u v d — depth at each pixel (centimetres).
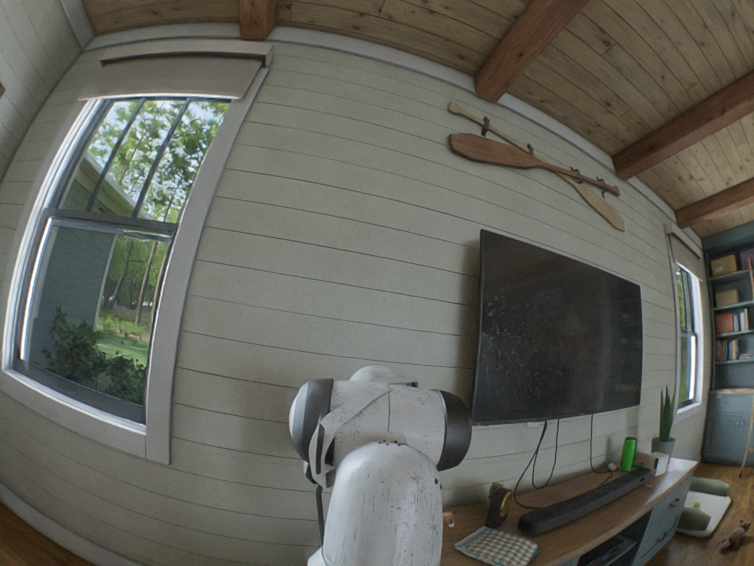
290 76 109.1
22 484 40.8
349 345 96.5
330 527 19.8
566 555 53.2
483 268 101.8
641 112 120.8
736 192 127.0
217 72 95.3
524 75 129.1
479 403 92.3
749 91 47.0
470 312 111.3
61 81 71.2
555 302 109.6
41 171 65.9
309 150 105.0
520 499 96.3
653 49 76.2
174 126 99.1
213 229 90.2
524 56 103.7
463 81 135.5
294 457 84.7
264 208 96.5
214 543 69.2
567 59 108.6
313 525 81.0
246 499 77.0
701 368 182.9
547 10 75.3
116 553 52.5
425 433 28.9
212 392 81.4
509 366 98.0
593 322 115.3
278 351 89.8
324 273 98.5
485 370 95.0
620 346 119.8
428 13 102.7
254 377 86.2
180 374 79.2
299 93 108.6
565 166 149.2
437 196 116.7
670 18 52.7
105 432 64.5
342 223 103.4
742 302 165.6
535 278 108.3
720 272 199.3
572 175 144.3
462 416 30.8
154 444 70.0
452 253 113.7
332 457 26.3
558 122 155.4
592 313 116.0
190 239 85.5
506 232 123.8
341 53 119.4
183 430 75.9
